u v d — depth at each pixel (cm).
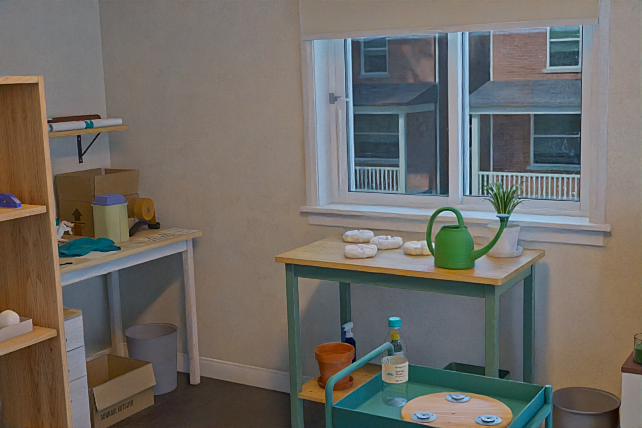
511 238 311.0
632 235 311.3
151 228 415.9
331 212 371.9
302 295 391.7
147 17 413.6
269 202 393.2
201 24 397.4
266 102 385.4
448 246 293.8
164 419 376.7
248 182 397.6
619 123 307.5
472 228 341.9
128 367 399.5
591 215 317.0
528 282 320.3
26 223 242.5
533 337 324.3
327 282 383.5
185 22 402.1
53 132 378.6
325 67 376.9
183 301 430.3
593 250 319.5
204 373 429.0
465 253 293.0
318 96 373.3
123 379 375.8
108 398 367.3
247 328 411.5
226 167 402.9
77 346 348.5
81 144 424.3
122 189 410.3
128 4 418.5
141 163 430.4
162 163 423.2
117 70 429.0
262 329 406.9
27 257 244.6
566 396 323.1
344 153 382.7
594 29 306.1
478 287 288.0
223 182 405.2
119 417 375.9
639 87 302.1
